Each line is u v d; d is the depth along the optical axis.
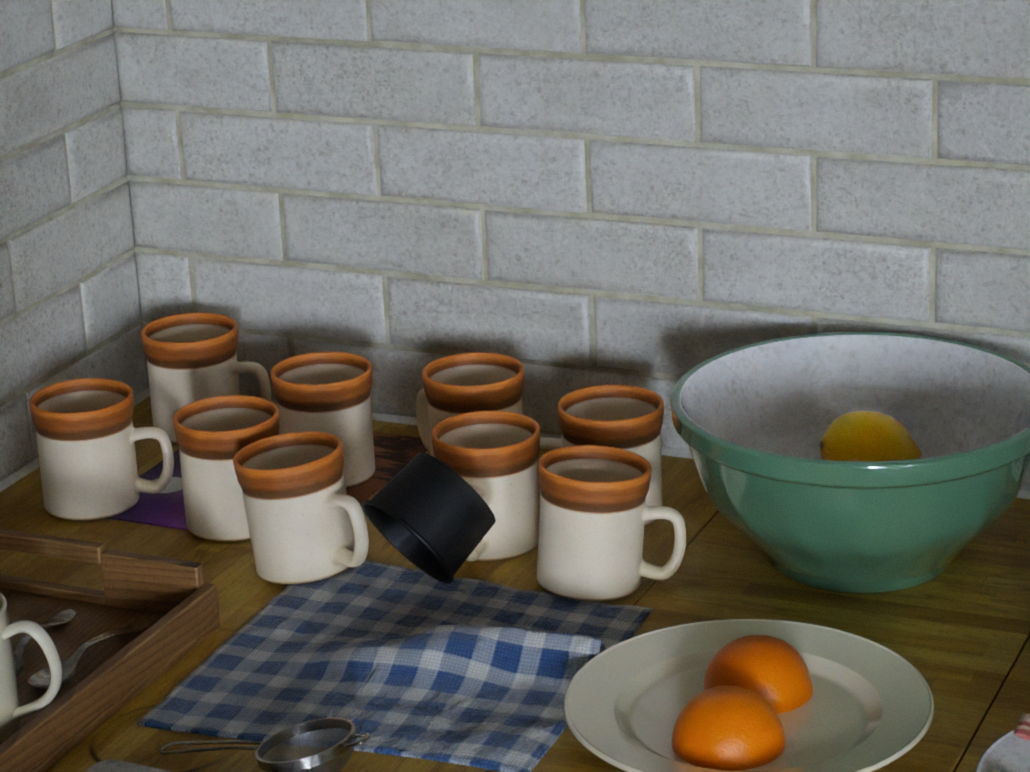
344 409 2.160
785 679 1.754
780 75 2.078
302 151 2.281
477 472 2.007
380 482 2.194
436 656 1.836
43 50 2.215
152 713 1.807
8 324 2.214
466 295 2.263
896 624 1.897
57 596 1.982
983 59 2.005
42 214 2.239
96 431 2.115
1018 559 1.996
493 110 2.192
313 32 2.237
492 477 2.009
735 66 2.095
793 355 2.093
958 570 1.982
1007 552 2.009
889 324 2.115
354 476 2.184
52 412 2.109
